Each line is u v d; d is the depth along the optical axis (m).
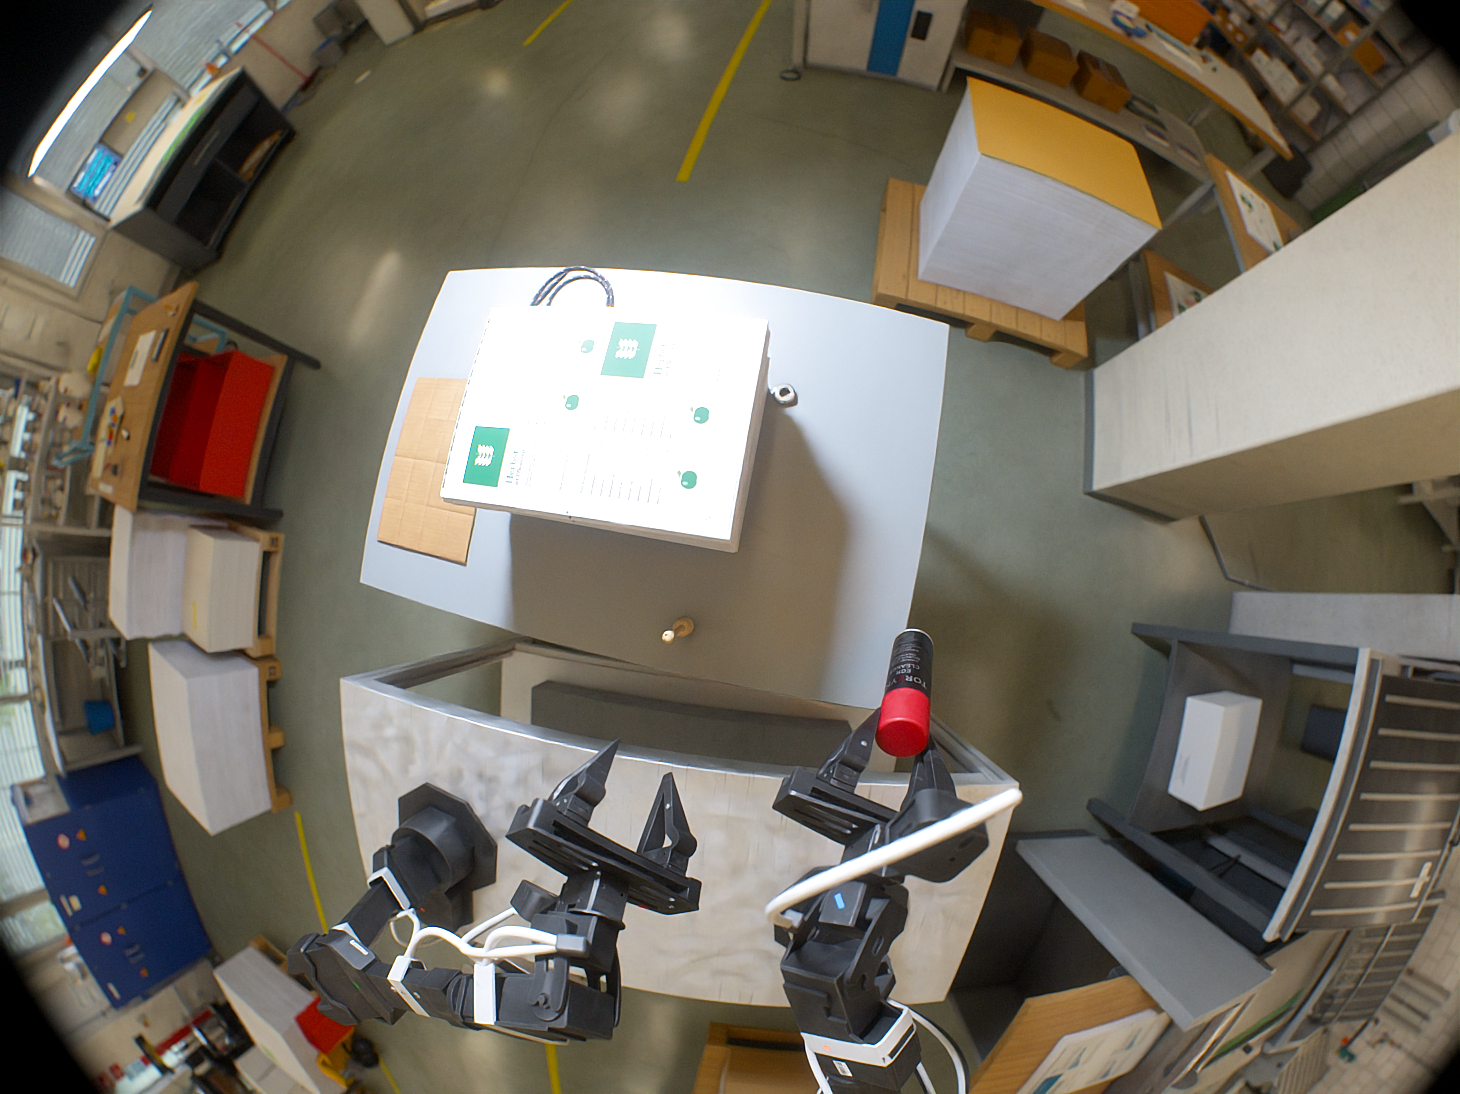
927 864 0.219
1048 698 1.365
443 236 1.442
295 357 1.267
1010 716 1.364
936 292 1.285
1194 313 0.827
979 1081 0.572
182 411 1.088
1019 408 1.398
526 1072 1.302
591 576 0.566
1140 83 1.486
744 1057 1.149
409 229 1.448
